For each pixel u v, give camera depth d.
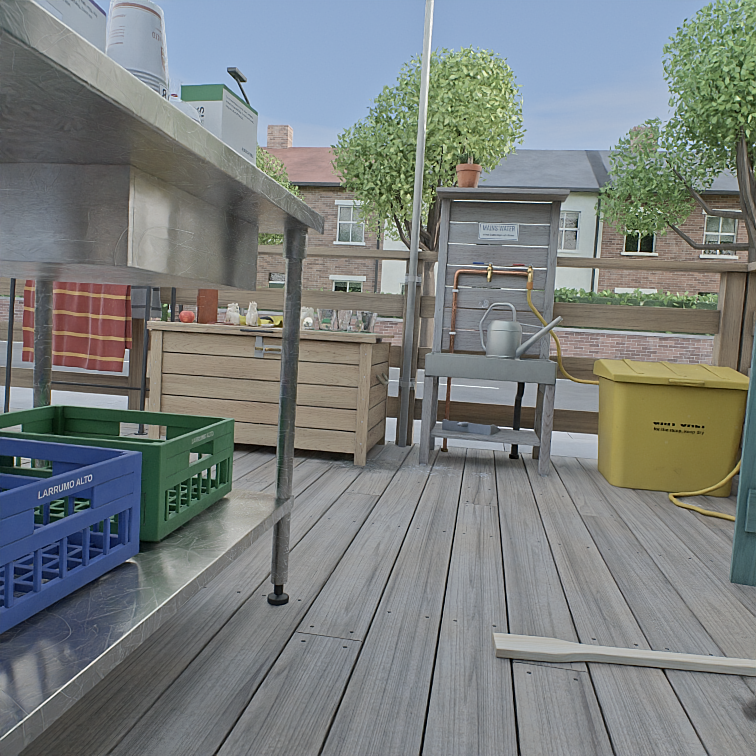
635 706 1.076
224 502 1.309
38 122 0.674
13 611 0.727
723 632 1.377
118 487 0.912
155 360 2.975
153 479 1.027
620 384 2.664
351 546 1.783
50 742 0.900
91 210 0.852
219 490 1.294
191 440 1.140
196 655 1.166
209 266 1.098
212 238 1.102
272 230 1.353
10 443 1.001
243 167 0.914
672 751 0.962
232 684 1.070
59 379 3.778
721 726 1.032
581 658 1.210
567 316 3.263
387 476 2.665
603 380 2.934
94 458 0.971
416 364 3.380
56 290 3.319
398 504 2.245
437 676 1.133
